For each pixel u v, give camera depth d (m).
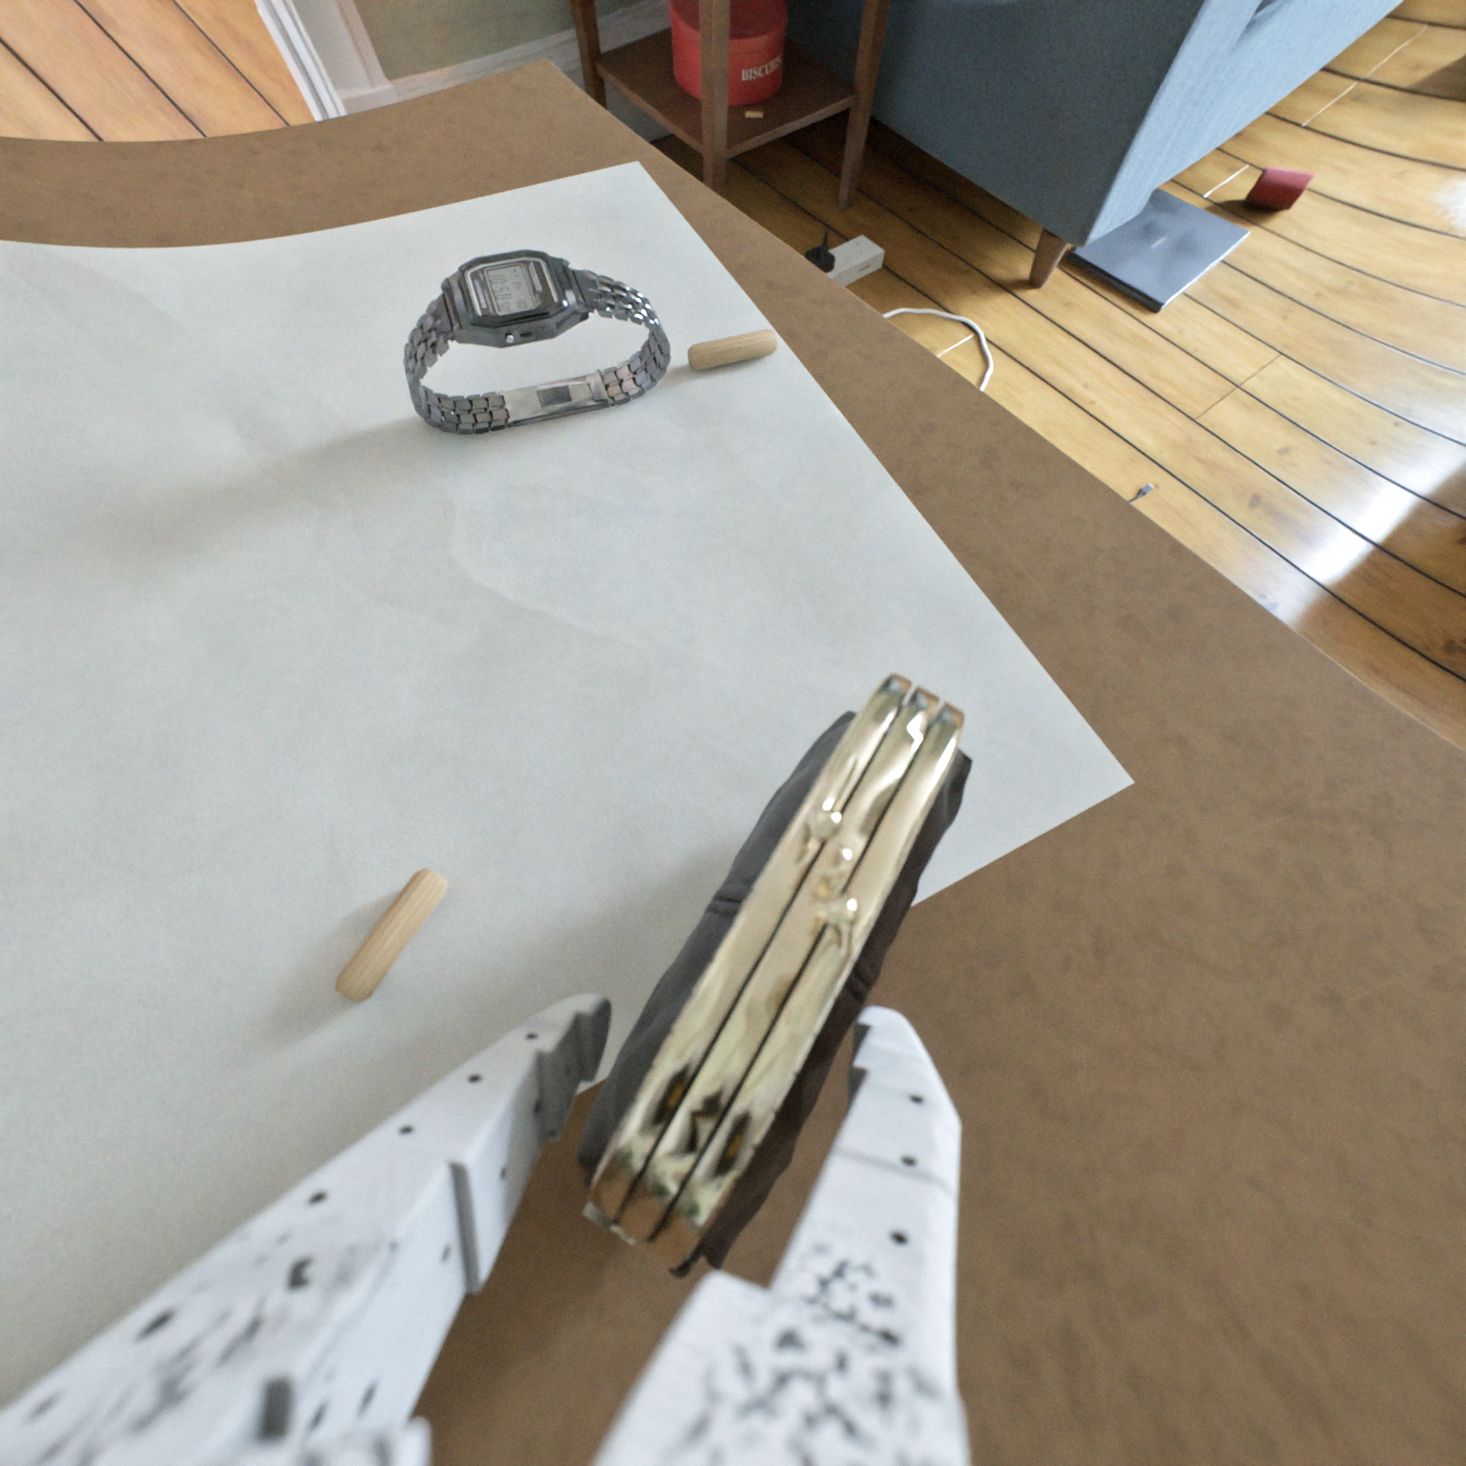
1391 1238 0.156
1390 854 0.191
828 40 1.443
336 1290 0.064
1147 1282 0.149
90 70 1.510
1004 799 0.192
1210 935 0.180
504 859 0.178
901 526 0.229
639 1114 0.088
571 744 0.192
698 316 0.266
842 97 1.362
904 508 0.232
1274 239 1.573
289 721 0.190
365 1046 0.159
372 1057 0.158
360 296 0.262
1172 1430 0.142
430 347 0.207
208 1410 0.058
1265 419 1.341
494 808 0.183
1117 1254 0.150
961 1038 0.166
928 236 1.525
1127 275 1.471
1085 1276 0.148
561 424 0.240
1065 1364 0.143
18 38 1.507
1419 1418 0.147
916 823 0.100
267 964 0.165
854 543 0.225
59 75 1.491
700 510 0.228
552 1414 0.136
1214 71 1.190
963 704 0.203
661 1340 0.140
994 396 1.324
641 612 0.210
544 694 0.197
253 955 0.165
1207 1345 0.146
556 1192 0.149
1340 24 1.453
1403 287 1.506
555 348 0.255
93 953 0.164
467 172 0.297
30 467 0.220
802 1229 0.070
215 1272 0.068
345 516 0.219
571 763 0.189
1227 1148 0.160
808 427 0.245
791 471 0.236
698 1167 0.086
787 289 0.276
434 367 0.248
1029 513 0.235
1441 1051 0.172
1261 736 0.204
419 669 0.199
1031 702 0.205
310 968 0.165
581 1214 0.148
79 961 0.163
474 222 0.283
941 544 0.227
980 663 0.209
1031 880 0.183
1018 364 1.365
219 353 0.245
